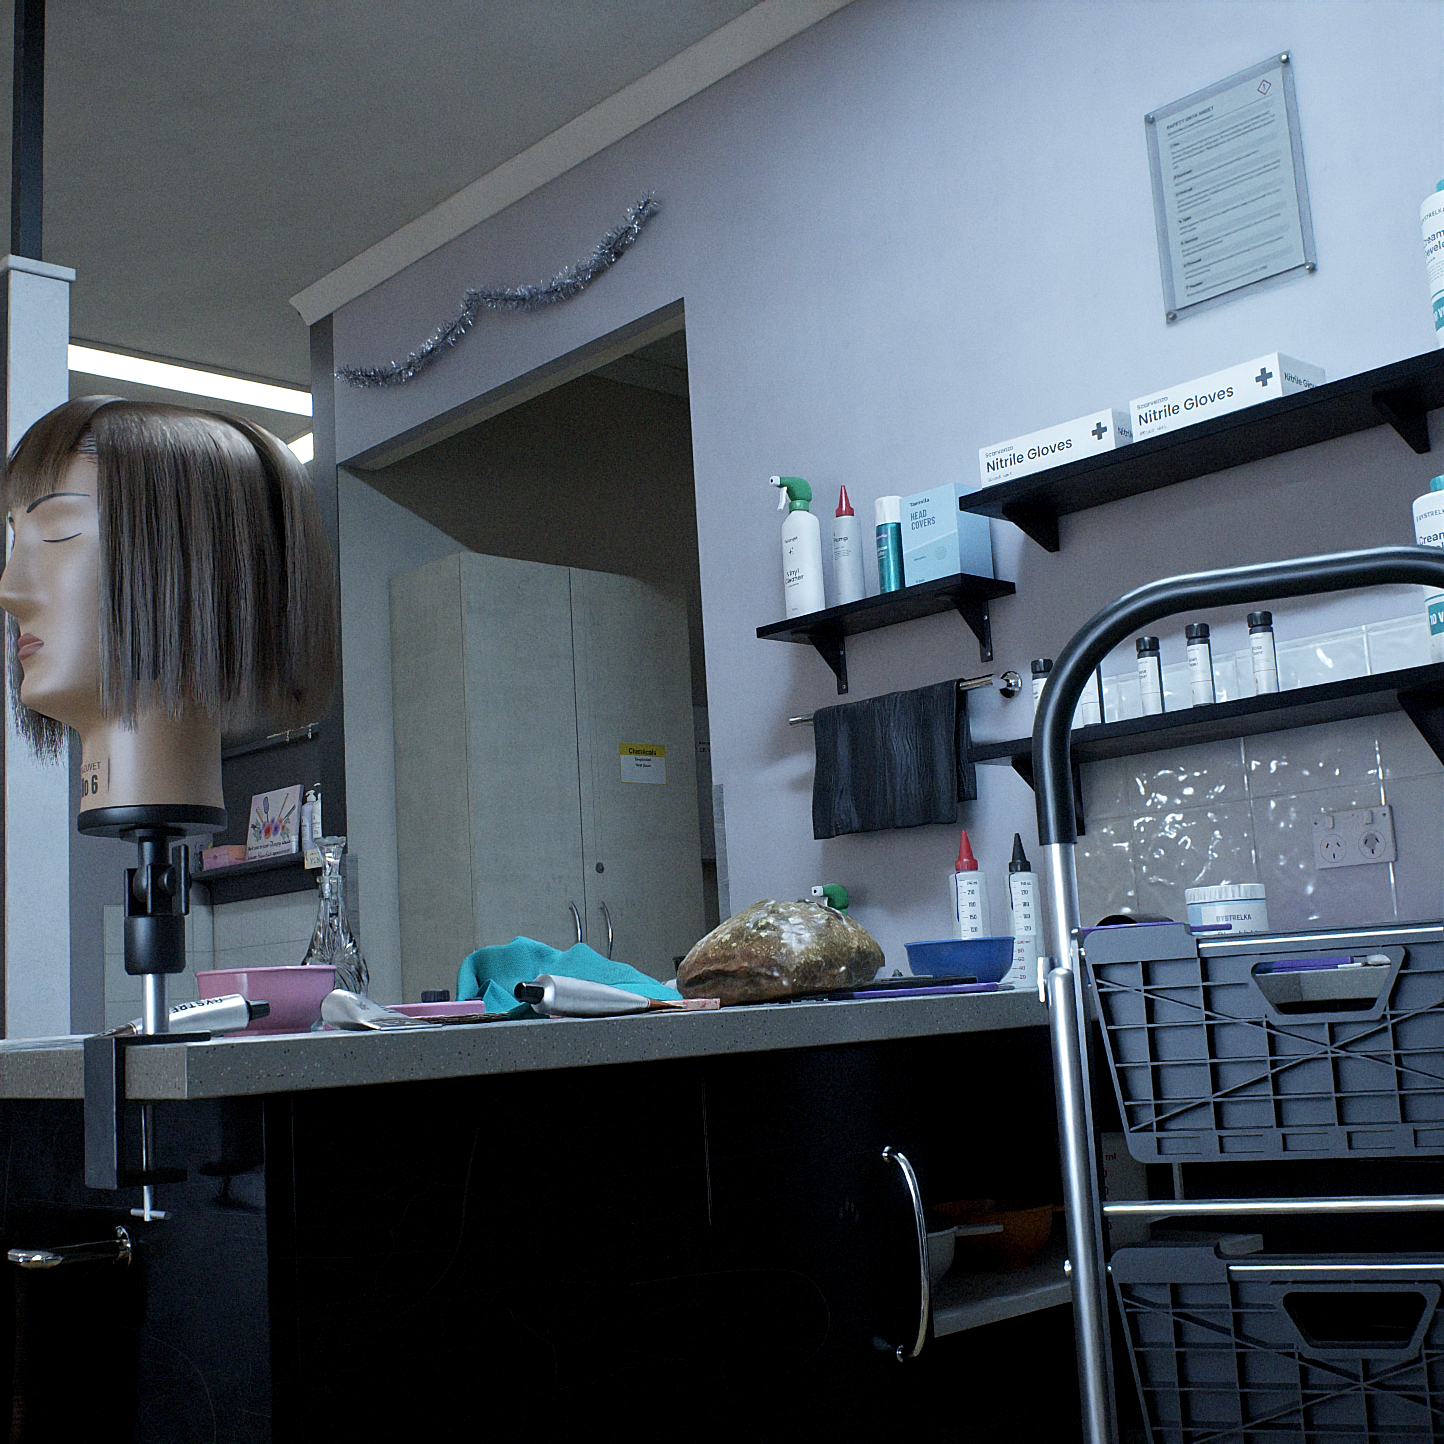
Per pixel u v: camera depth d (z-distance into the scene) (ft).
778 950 5.176
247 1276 3.681
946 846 9.554
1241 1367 4.564
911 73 10.082
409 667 14.268
